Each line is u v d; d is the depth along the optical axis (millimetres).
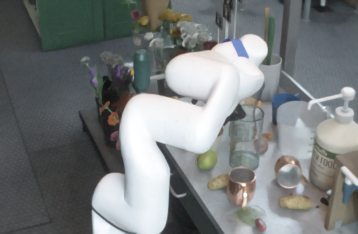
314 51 4635
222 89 1151
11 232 2983
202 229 1960
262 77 1425
